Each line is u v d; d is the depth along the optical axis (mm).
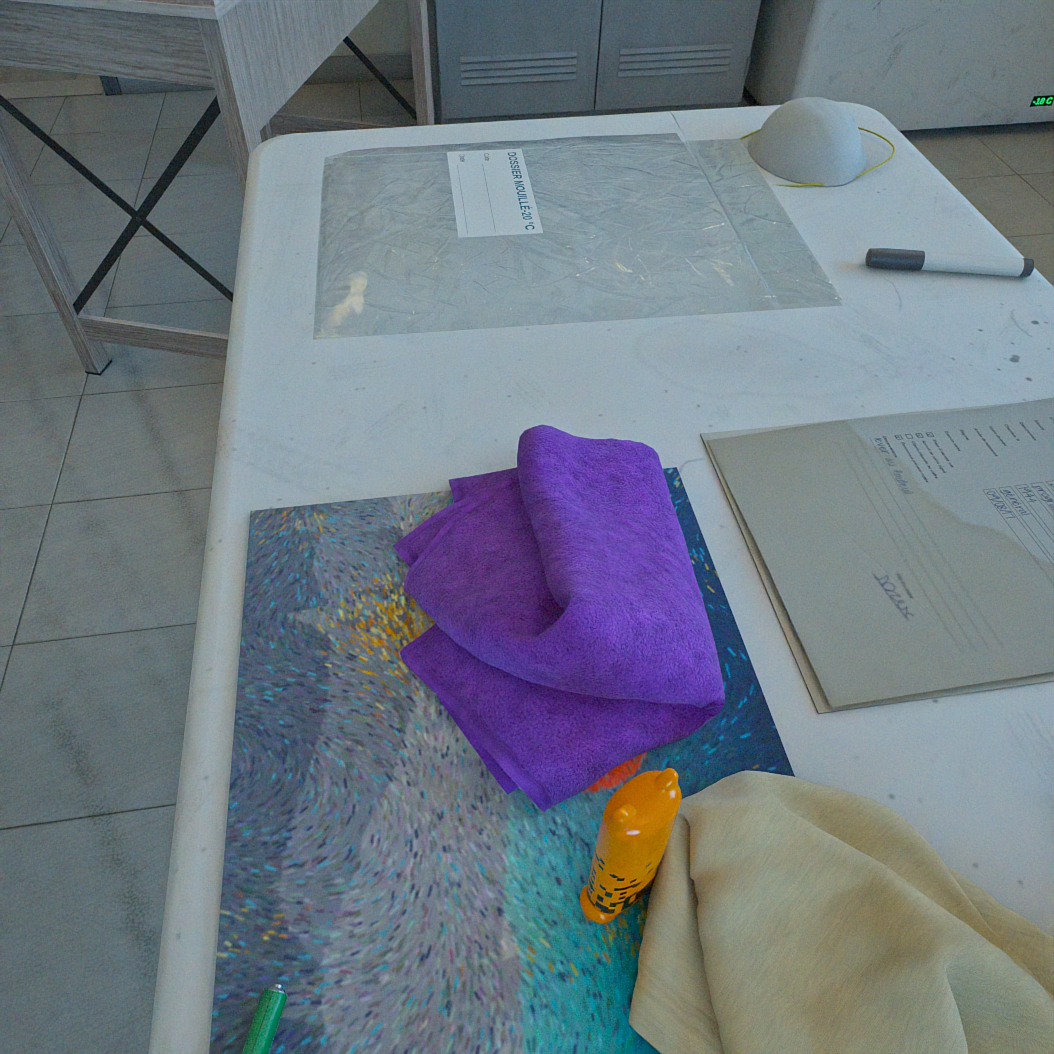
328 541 525
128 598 1402
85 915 1077
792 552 523
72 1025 997
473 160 783
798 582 508
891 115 2437
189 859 401
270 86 1378
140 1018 1003
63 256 1610
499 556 480
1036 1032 332
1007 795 426
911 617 493
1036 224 2219
